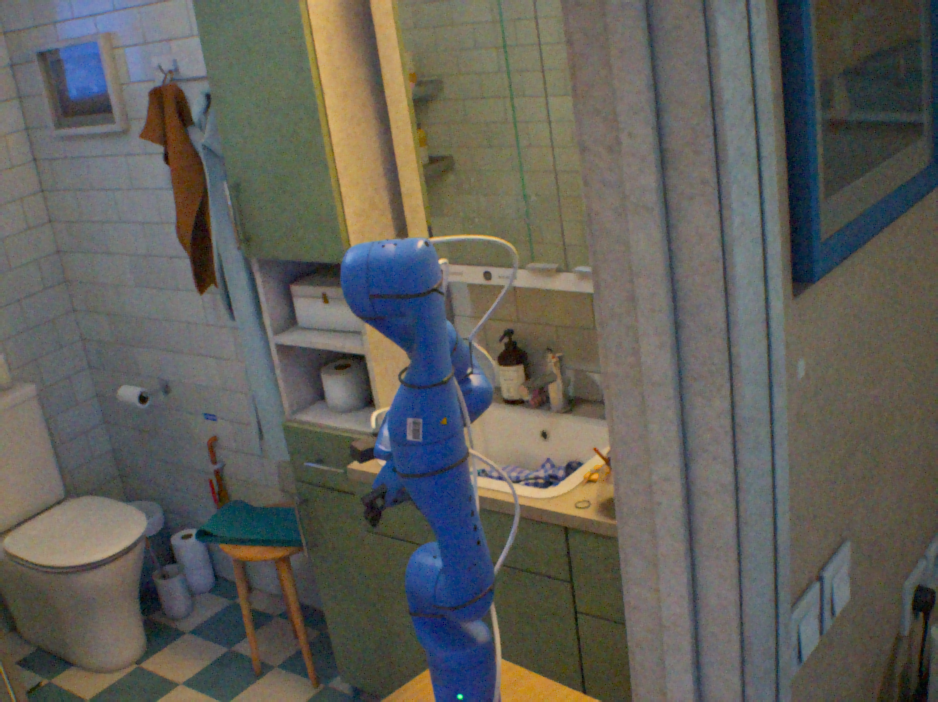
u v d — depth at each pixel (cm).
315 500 288.9
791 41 97.6
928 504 160.0
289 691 326.7
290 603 316.0
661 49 89.6
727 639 111.5
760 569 109.3
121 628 342.4
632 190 95.6
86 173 343.5
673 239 96.6
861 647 144.6
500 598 238.9
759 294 99.4
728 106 89.7
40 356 371.7
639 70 90.3
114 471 403.0
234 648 351.0
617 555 214.7
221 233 294.7
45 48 325.2
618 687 229.4
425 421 139.0
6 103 345.4
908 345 140.8
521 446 263.4
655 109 92.0
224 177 291.2
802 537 120.3
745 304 97.4
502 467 260.4
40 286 367.3
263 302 272.3
